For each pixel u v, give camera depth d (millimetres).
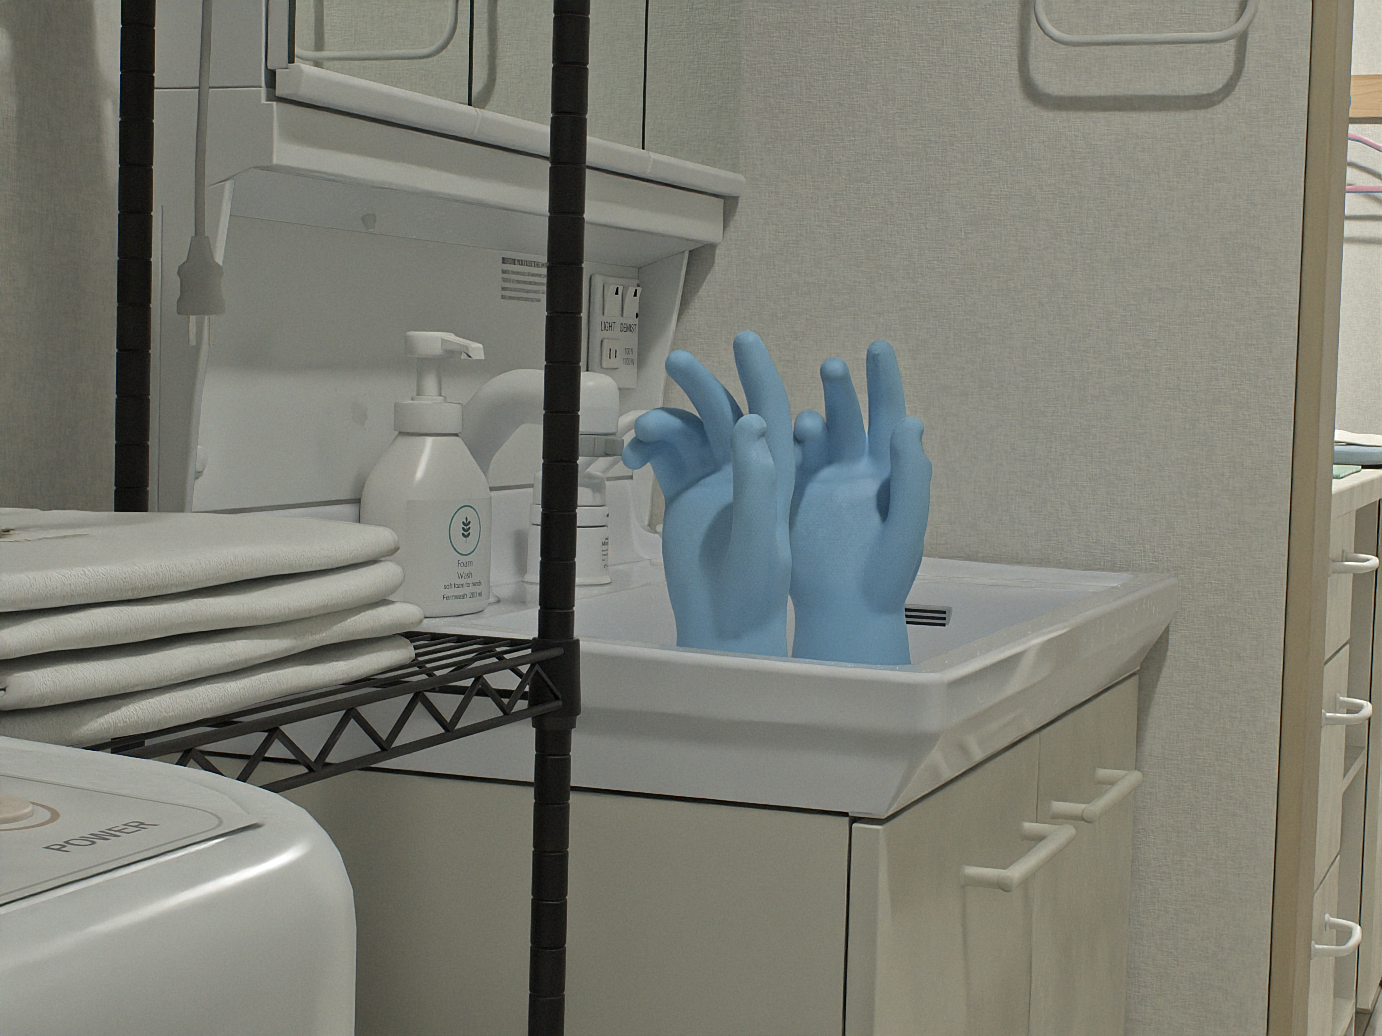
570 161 1235
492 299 1828
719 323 2098
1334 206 1950
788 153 2068
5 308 1310
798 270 2070
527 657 1204
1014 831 1568
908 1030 1343
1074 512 1996
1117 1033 1957
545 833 1257
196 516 1160
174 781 444
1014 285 2005
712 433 1558
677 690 1306
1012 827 1561
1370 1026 3621
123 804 419
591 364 2001
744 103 2080
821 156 2058
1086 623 1603
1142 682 1983
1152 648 1979
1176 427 1963
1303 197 2034
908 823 1321
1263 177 1929
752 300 2086
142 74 1324
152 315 1413
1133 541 1980
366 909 1385
